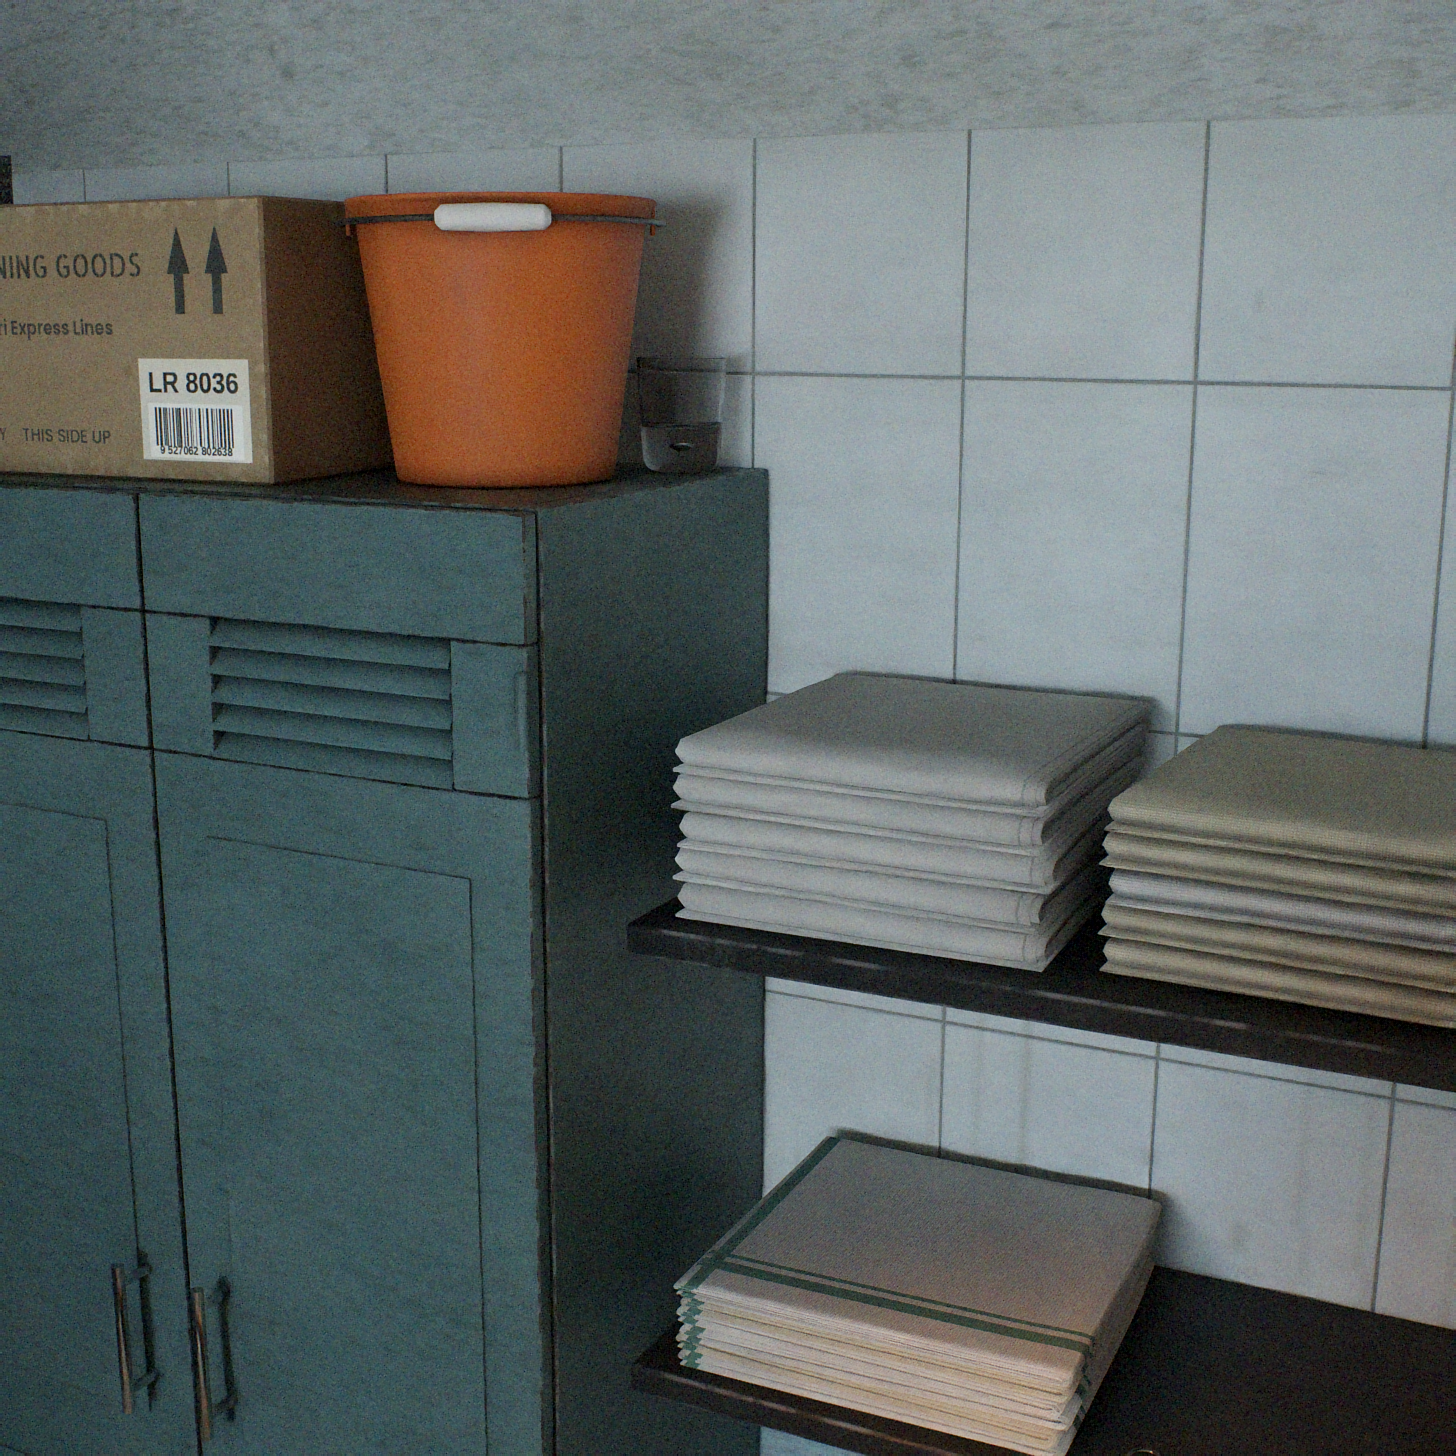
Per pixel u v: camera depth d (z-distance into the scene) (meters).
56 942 1.722
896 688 1.687
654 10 1.742
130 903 1.672
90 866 1.683
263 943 1.607
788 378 1.751
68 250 1.645
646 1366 1.584
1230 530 1.596
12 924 1.744
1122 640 1.657
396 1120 1.578
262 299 1.570
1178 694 1.646
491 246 1.506
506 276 1.514
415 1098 1.564
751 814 1.459
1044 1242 1.637
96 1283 1.789
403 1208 1.594
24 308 1.678
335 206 1.643
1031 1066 1.775
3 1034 1.779
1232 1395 1.538
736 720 1.552
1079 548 1.659
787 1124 1.908
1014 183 1.622
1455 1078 1.233
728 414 1.785
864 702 1.625
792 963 1.441
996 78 1.613
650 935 1.494
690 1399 1.565
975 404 1.676
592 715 1.527
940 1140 1.835
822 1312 1.524
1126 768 1.587
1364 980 1.300
